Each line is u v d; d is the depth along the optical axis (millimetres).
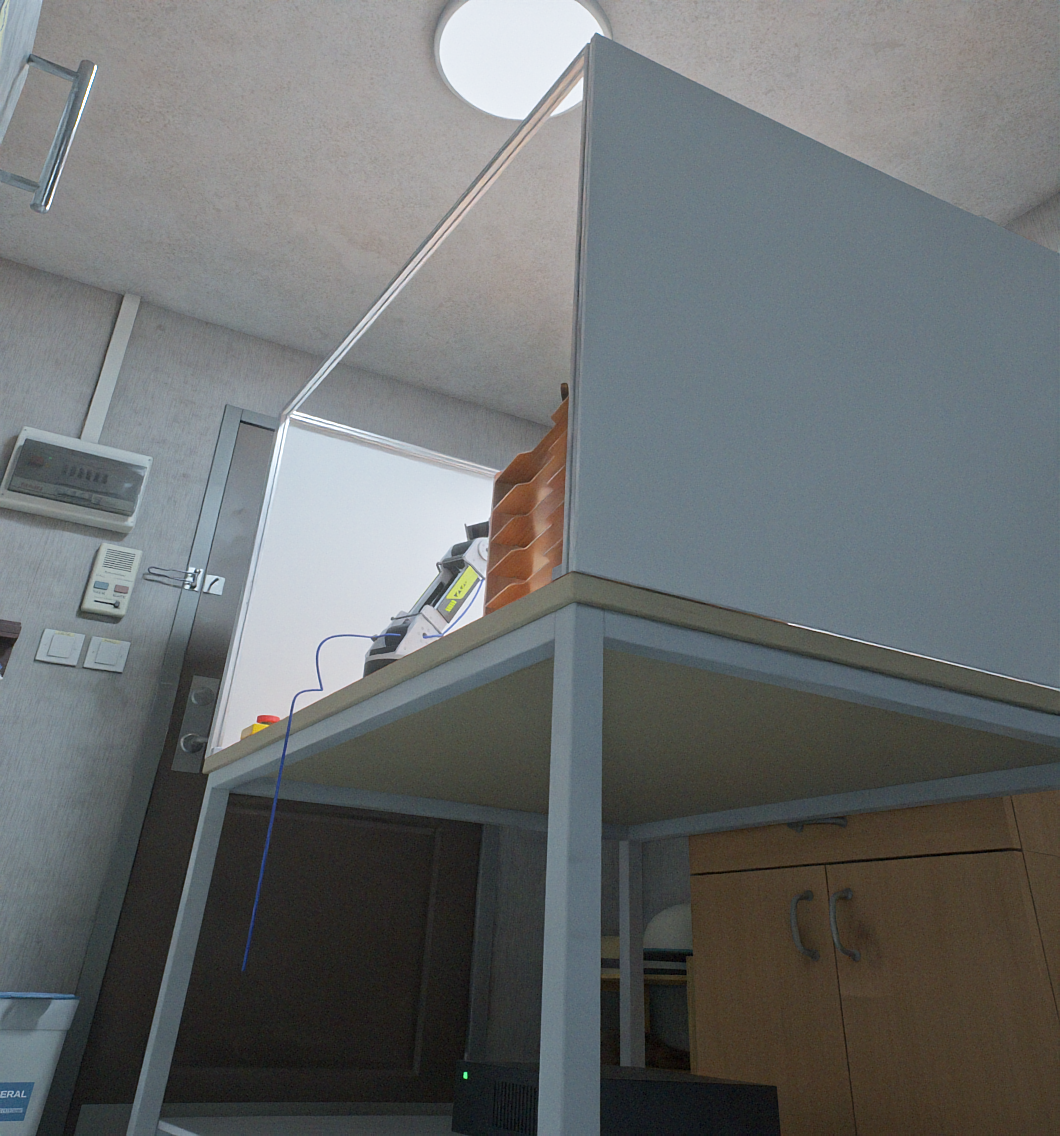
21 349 2782
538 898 2800
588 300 1205
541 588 1078
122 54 2234
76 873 2330
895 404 1402
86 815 2385
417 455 2516
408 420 3270
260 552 2199
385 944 2570
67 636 2506
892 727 1414
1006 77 2185
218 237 2736
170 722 2552
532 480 1462
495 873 2762
